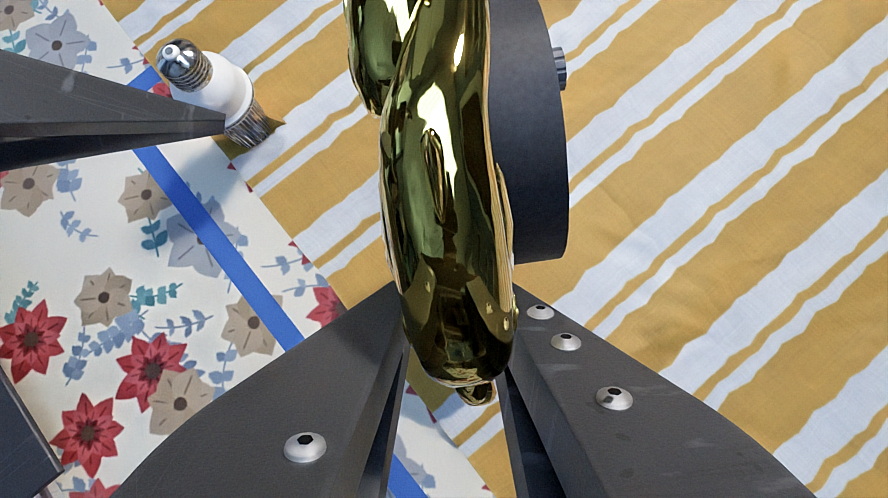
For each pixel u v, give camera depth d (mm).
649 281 391
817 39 418
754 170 402
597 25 434
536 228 115
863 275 381
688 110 415
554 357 79
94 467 395
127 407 402
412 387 389
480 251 70
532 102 105
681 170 406
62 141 117
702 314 382
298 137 430
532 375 80
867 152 398
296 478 55
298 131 430
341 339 83
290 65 447
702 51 422
